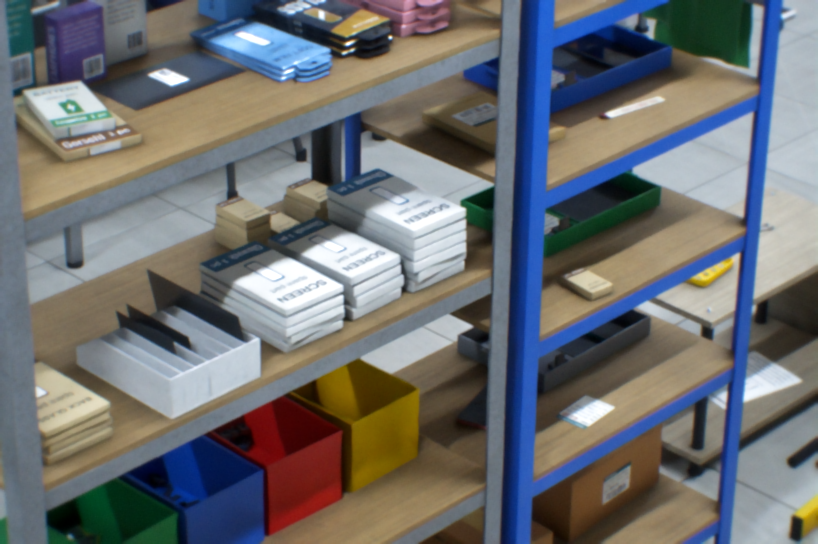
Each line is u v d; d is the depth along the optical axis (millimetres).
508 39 3164
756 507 4354
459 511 3483
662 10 3890
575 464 3676
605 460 3999
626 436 3760
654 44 3769
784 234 4574
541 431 3721
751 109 3689
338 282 3184
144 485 3270
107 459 2876
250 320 3139
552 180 3368
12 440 2750
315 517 3423
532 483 3598
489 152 3451
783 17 3673
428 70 3067
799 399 4599
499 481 3528
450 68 3099
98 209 2714
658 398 3818
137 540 3165
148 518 3263
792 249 4516
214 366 2974
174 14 3188
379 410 3462
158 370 2973
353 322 3183
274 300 3093
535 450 3670
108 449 2883
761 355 4749
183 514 3221
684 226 3814
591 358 3903
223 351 3007
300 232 3278
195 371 2950
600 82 3645
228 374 2999
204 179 5619
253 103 2916
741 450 4532
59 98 2846
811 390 4626
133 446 2903
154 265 3329
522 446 3541
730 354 3953
